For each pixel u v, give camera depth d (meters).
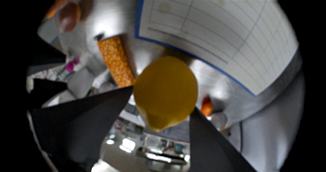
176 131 1.374
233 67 0.072
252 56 0.051
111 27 0.074
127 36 0.083
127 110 0.499
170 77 0.052
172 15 0.054
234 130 0.210
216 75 0.095
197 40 0.066
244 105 0.121
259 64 0.051
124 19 0.065
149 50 0.094
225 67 0.077
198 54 0.077
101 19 0.063
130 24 0.070
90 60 0.137
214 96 0.128
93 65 0.149
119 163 2.693
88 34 0.082
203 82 0.111
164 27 0.064
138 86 0.058
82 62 0.153
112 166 1.811
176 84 0.051
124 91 0.054
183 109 0.052
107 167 1.643
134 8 0.054
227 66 0.075
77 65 0.177
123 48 0.099
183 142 1.253
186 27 0.060
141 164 3.890
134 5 0.051
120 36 0.084
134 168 2.859
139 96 0.055
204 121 0.052
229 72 0.079
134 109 0.512
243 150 0.121
